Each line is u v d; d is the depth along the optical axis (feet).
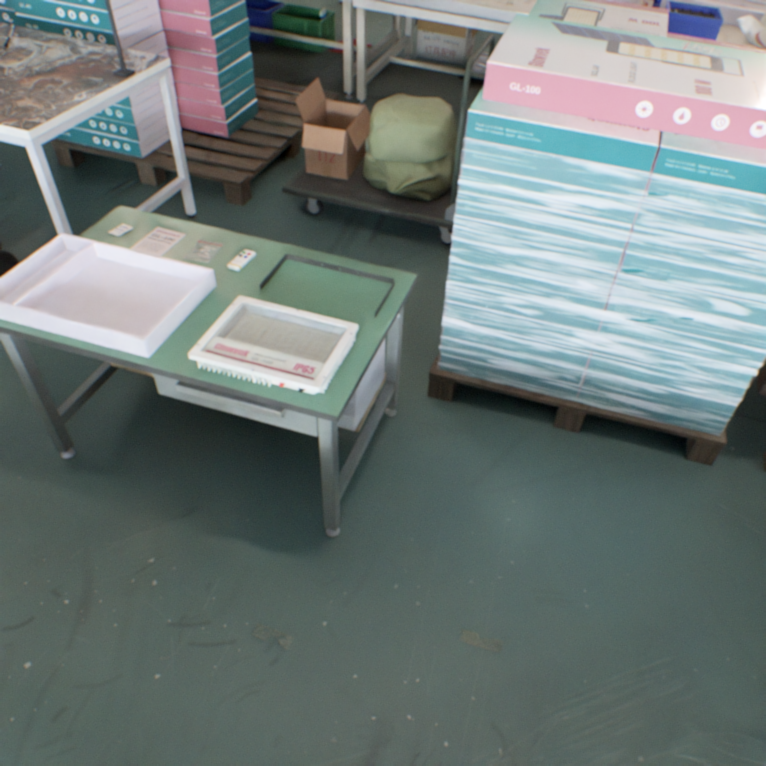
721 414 7.596
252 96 12.745
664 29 8.225
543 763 5.558
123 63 8.677
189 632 6.099
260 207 11.445
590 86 5.851
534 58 6.063
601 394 7.853
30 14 10.210
